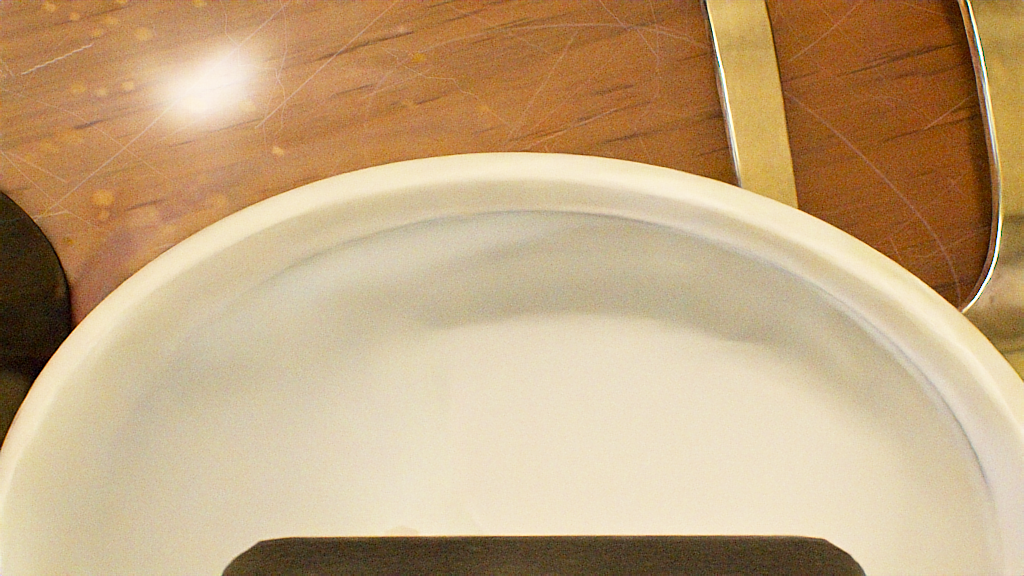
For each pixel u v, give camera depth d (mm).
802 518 211
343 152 297
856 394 203
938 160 304
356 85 297
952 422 168
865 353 192
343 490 214
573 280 209
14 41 294
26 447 154
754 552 91
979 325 297
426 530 218
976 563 171
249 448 198
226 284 157
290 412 204
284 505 206
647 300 210
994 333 299
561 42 300
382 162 298
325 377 207
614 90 300
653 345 213
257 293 168
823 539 94
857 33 303
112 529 170
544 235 192
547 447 216
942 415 173
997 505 152
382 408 215
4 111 294
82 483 162
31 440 154
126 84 295
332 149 297
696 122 301
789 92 302
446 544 92
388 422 216
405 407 216
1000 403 141
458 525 218
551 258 205
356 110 297
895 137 303
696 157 301
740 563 89
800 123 302
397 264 190
